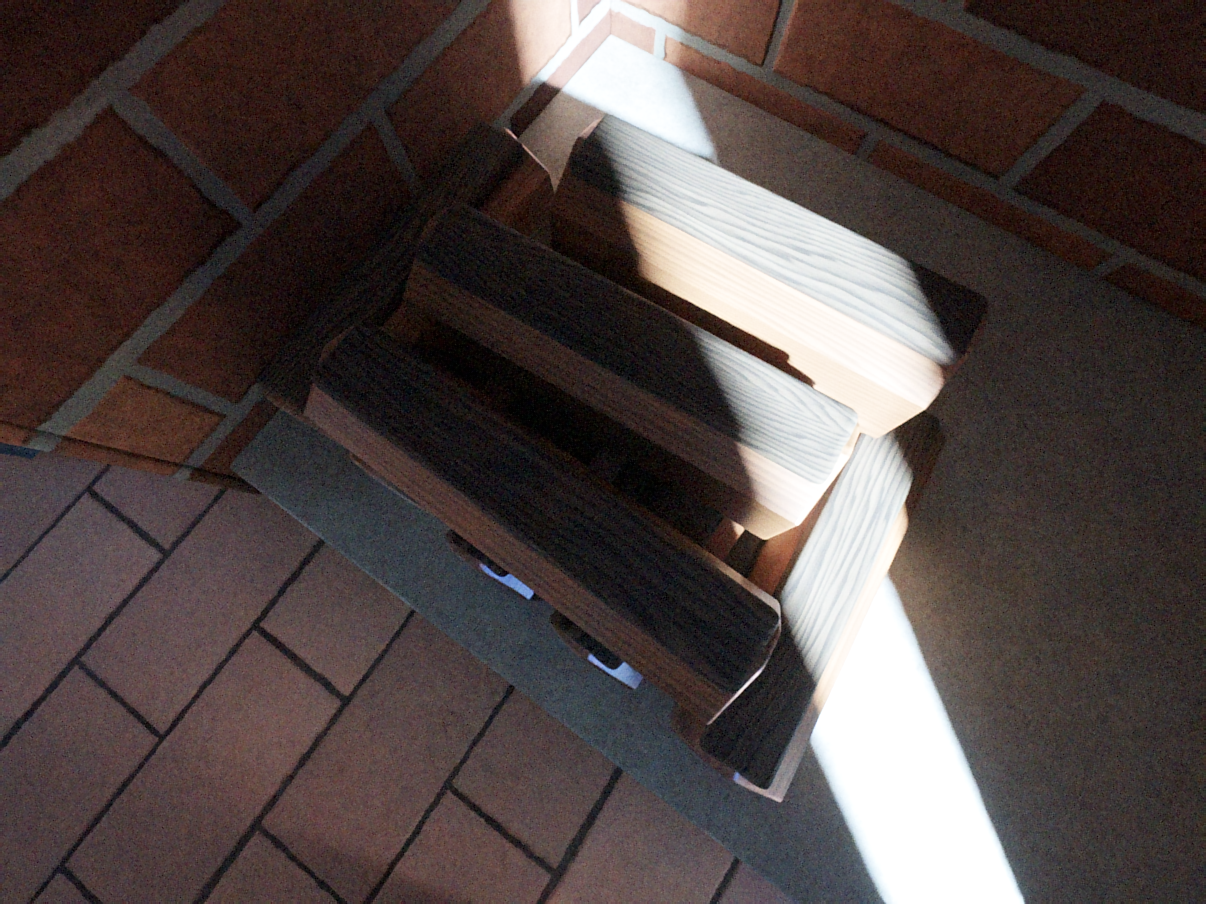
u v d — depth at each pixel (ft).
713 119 1.429
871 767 1.012
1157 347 1.233
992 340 1.244
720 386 0.750
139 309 0.842
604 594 0.679
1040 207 1.235
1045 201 1.217
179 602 1.305
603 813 1.170
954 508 1.141
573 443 0.960
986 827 0.983
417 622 1.284
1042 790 0.997
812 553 0.901
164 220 0.800
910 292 0.786
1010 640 1.068
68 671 1.267
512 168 1.171
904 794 0.999
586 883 1.136
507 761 1.201
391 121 1.051
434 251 0.817
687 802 1.001
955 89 1.133
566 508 0.708
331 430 0.818
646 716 1.042
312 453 1.197
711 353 0.764
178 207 0.807
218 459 1.163
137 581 1.321
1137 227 1.152
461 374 0.999
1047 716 1.031
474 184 1.114
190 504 1.371
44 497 1.382
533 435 0.808
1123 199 1.122
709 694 0.692
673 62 1.483
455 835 1.164
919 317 0.774
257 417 1.192
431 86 1.087
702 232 0.831
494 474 0.721
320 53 0.859
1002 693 1.043
